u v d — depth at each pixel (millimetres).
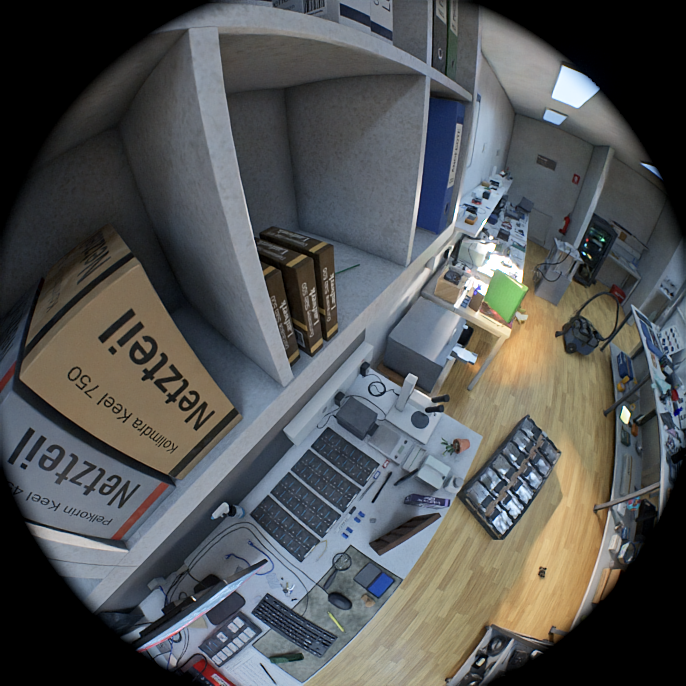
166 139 120
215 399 223
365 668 762
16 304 125
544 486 1475
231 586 484
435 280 1906
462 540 1342
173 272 358
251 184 405
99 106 76
